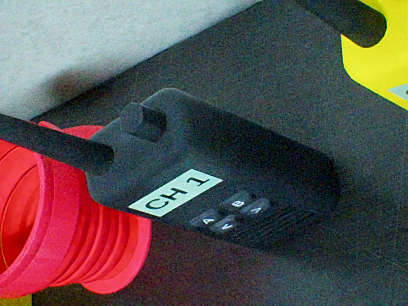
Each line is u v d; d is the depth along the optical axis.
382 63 0.346
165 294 0.536
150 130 0.398
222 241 0.520
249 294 0.501
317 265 0.479
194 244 0.531
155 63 0.585
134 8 0.546
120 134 0.419
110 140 0.421
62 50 0.579
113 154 0.418
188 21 0.564
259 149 0.436
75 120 0.617
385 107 0.477
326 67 0.505
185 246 0.535
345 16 0.332
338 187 0.483
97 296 0.567
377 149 0.474
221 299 0.511
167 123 0.403
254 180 0.432
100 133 0.427
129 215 0.553
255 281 0.500
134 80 0.593
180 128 0.399
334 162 0.488
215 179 0.420
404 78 0.350
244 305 0.501
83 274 0.528
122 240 0.540
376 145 0.475
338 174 0.485
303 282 0.482
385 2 0.350
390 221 0.460
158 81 0.580
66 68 0.598
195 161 0.404
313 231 0.486
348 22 0.334
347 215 0.476
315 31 0.516
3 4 0.529
